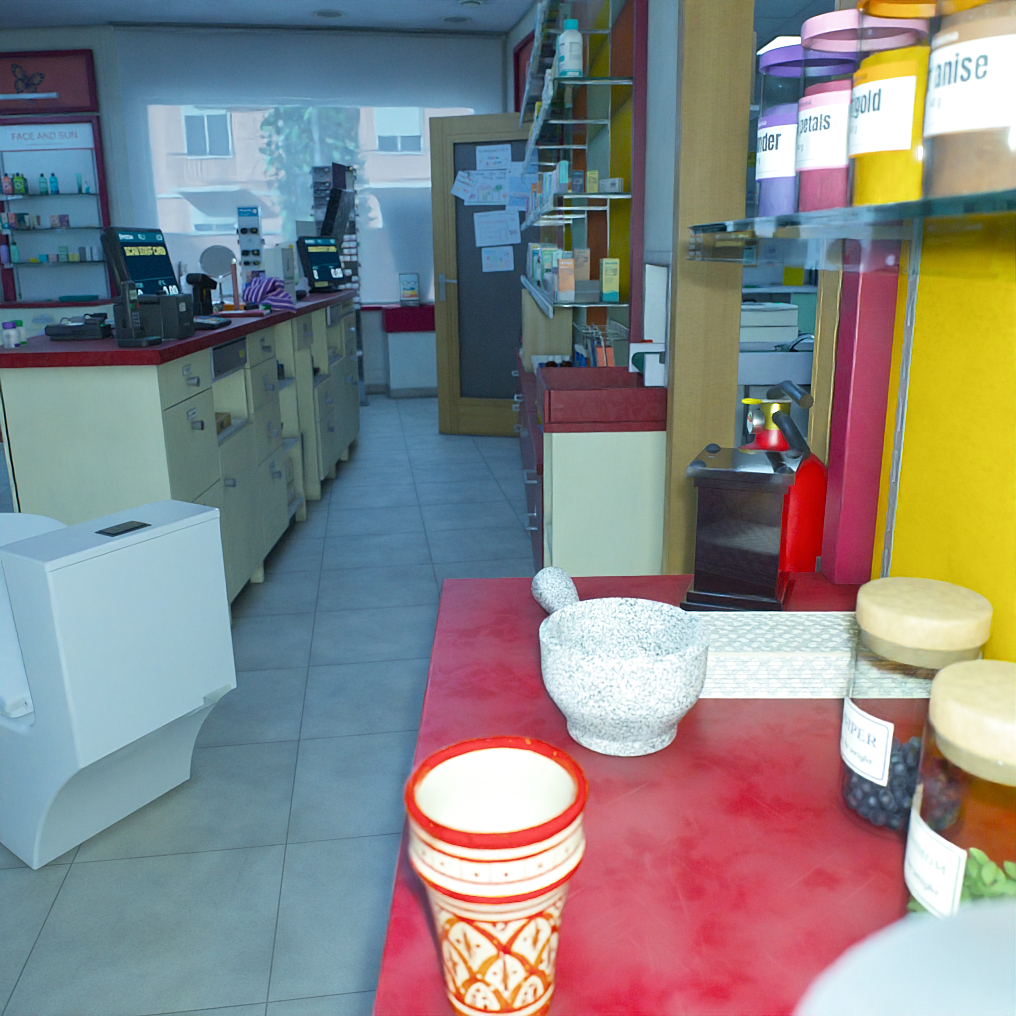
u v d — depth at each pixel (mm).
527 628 855
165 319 2653
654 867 521
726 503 856
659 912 485
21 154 7231
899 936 132
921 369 824
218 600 1967
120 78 7080
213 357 2937
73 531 1790
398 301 7991
